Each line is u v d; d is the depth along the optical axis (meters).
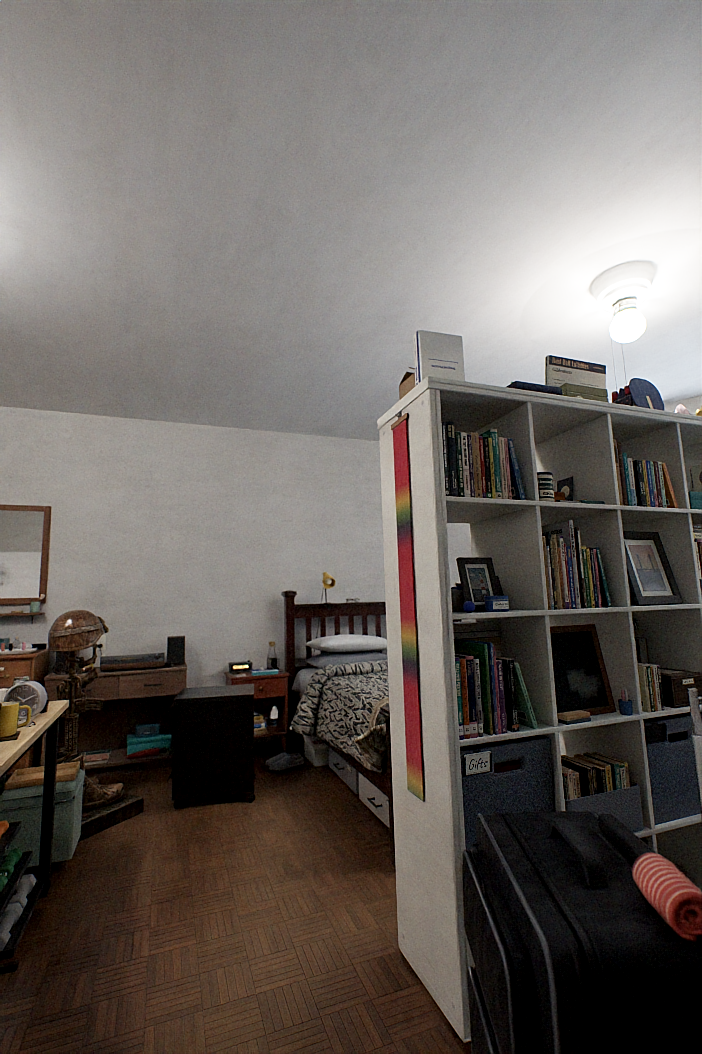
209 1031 1.346
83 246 2.170
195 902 1.934
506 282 2.505
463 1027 1.280
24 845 2.149
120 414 4.064
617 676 1.720
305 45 1.413
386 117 1.631
